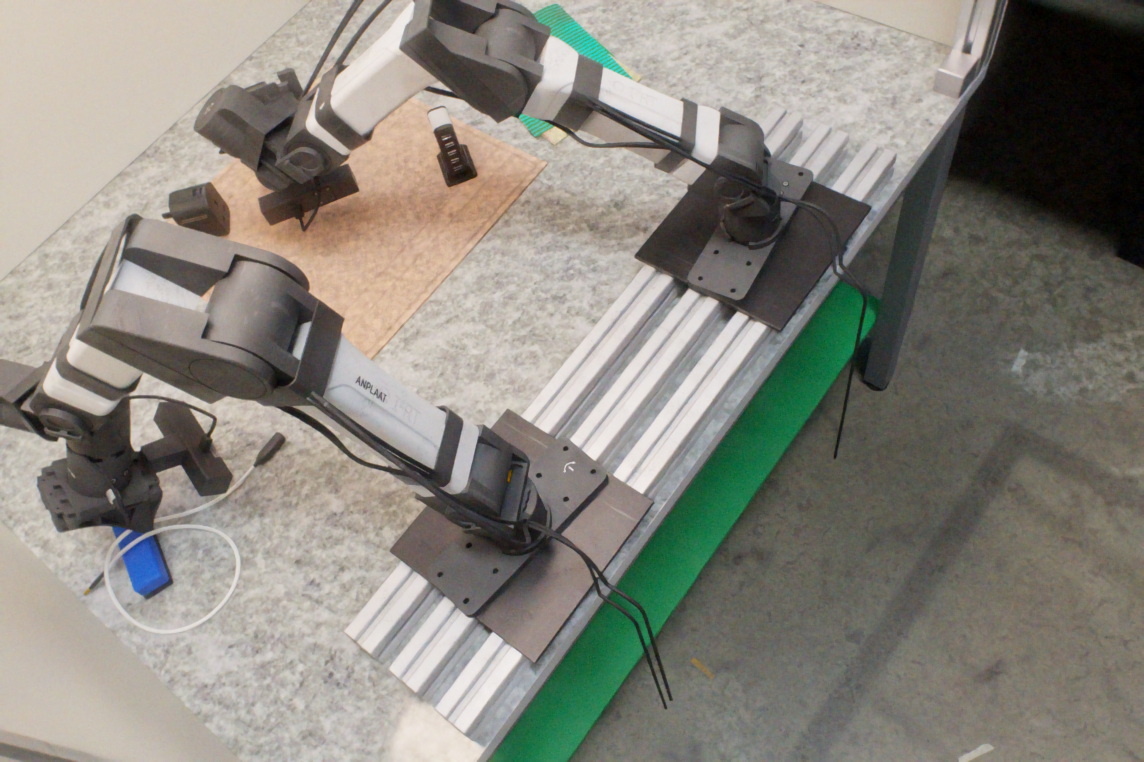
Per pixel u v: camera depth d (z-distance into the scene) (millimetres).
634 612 1513
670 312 1050
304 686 954
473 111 1315
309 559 1022
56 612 913
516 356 1104
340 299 1186
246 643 987
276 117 1026
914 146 1155
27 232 1307
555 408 1015
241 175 1326
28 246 1318
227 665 979
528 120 1280
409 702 928
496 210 1214
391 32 897
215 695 965
